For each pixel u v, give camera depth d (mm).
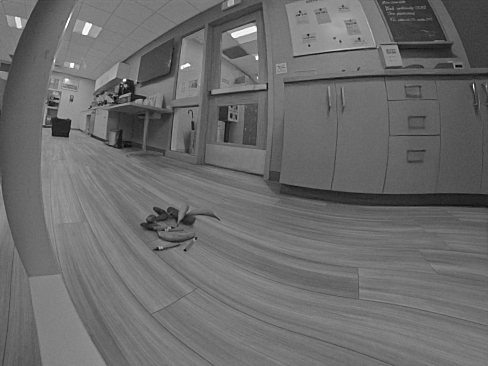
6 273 110
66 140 2777
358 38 943
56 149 1771
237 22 2115
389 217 380
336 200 785
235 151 1916
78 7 2212
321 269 282
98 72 5913
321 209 724
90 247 378
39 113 121
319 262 318
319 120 908
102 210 649
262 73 1792
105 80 4796
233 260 412
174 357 79
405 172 427
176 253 442
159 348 97
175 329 151
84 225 490
